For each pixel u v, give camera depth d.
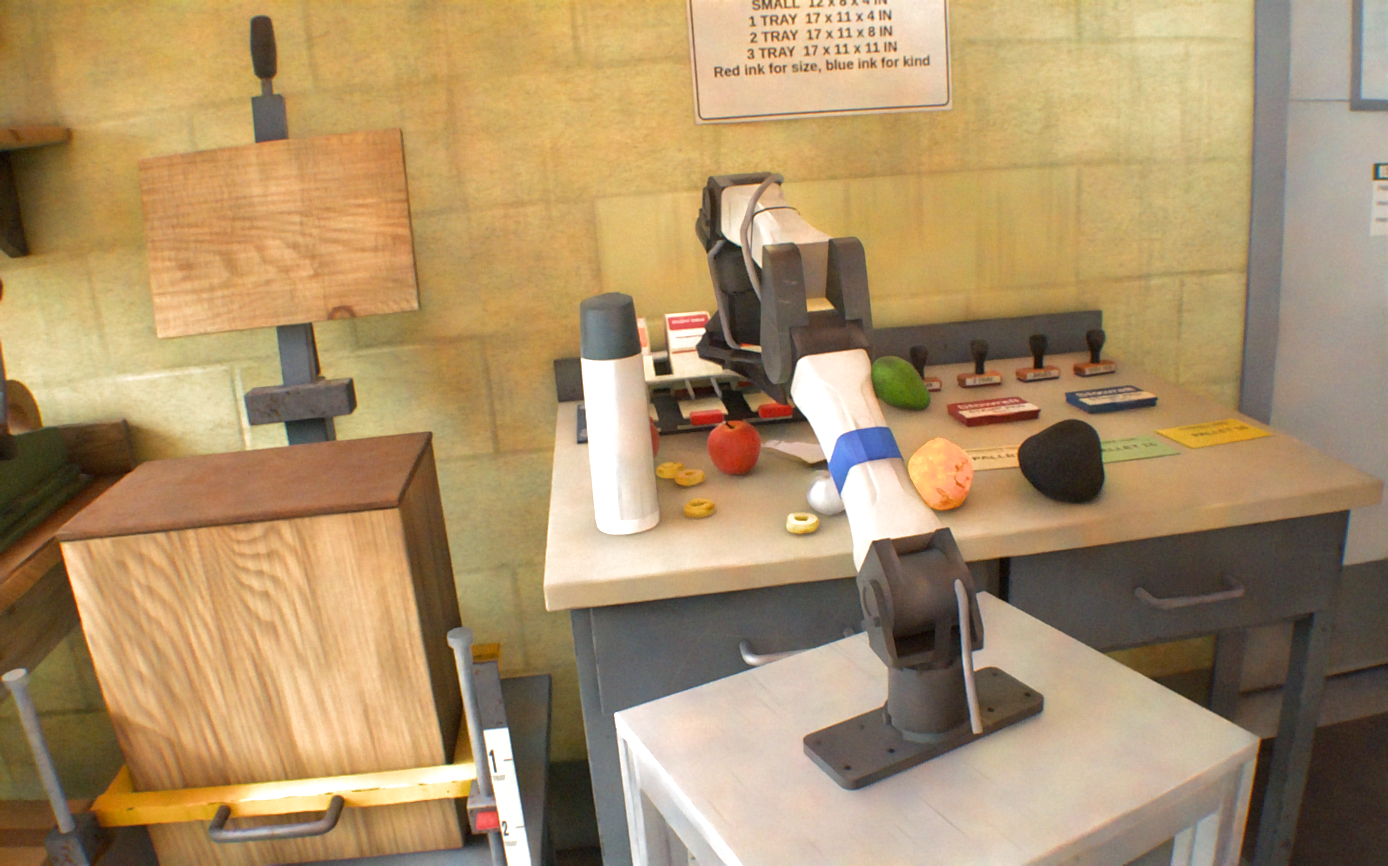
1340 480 1.077
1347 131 1.861
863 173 1.630
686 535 1.083
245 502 1.138
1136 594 1.081
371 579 1.144
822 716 0.840
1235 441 1.229
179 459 1.332
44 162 1.482
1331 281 1.950
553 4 1.505
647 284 1.645
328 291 1.409
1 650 1.245
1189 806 0.726
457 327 1.632
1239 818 0.764
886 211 1.651
